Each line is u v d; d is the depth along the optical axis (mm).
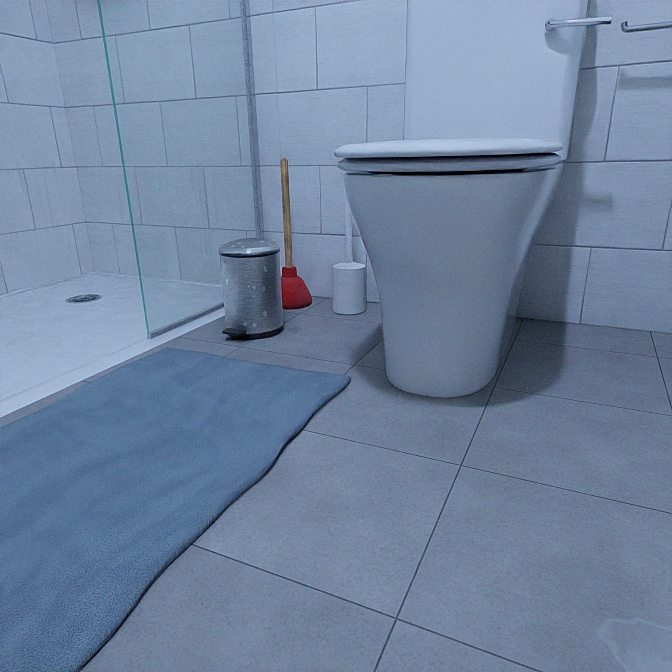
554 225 1352
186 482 752
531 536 645
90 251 2098
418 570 597
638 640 510
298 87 1528
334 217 1606
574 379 1073
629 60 1185
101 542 641
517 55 1113
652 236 1270
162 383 1078
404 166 773
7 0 1704
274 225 1706
